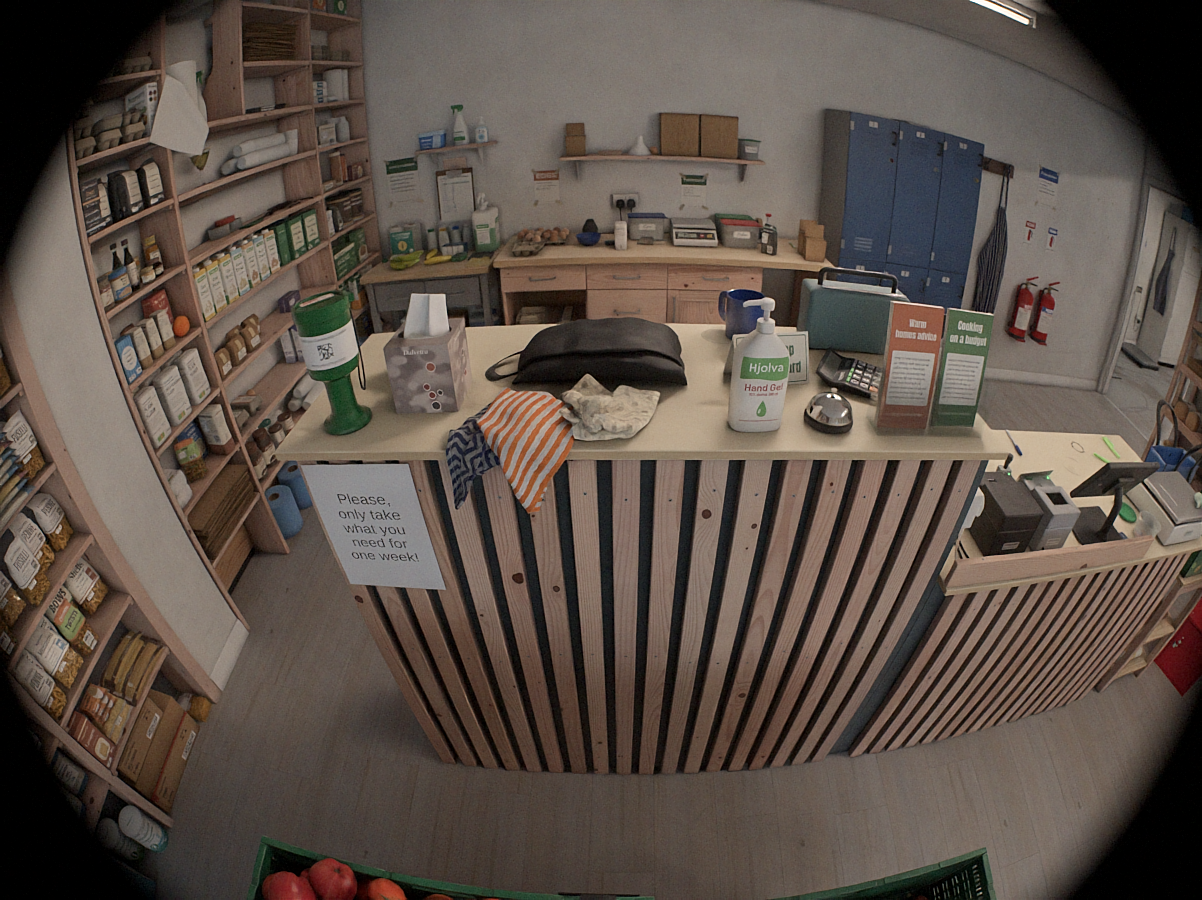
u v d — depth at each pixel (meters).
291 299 2.440
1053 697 1.450
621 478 0.894
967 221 2.635
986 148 2.686
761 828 1.389
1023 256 3.097
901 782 1.442
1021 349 3.533
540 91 2.745
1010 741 1.466
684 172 3.029
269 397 2.271
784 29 2.432
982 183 2.841
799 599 1.058
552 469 0.840
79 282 1.017
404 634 1.161
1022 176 2.747
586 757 1.544
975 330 0.799
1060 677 1.361
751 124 2.823
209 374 1.794
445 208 3.132
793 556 1.026
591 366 0.960
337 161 2.629
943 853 1.195
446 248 3.113
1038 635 1.189
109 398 1.223
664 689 1.297
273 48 1.665
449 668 1.230
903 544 0.972
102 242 1.237
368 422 0.923
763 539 1.001
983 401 3.414
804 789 1.481
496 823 1.427
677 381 0.977
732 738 1.464
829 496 0.906
